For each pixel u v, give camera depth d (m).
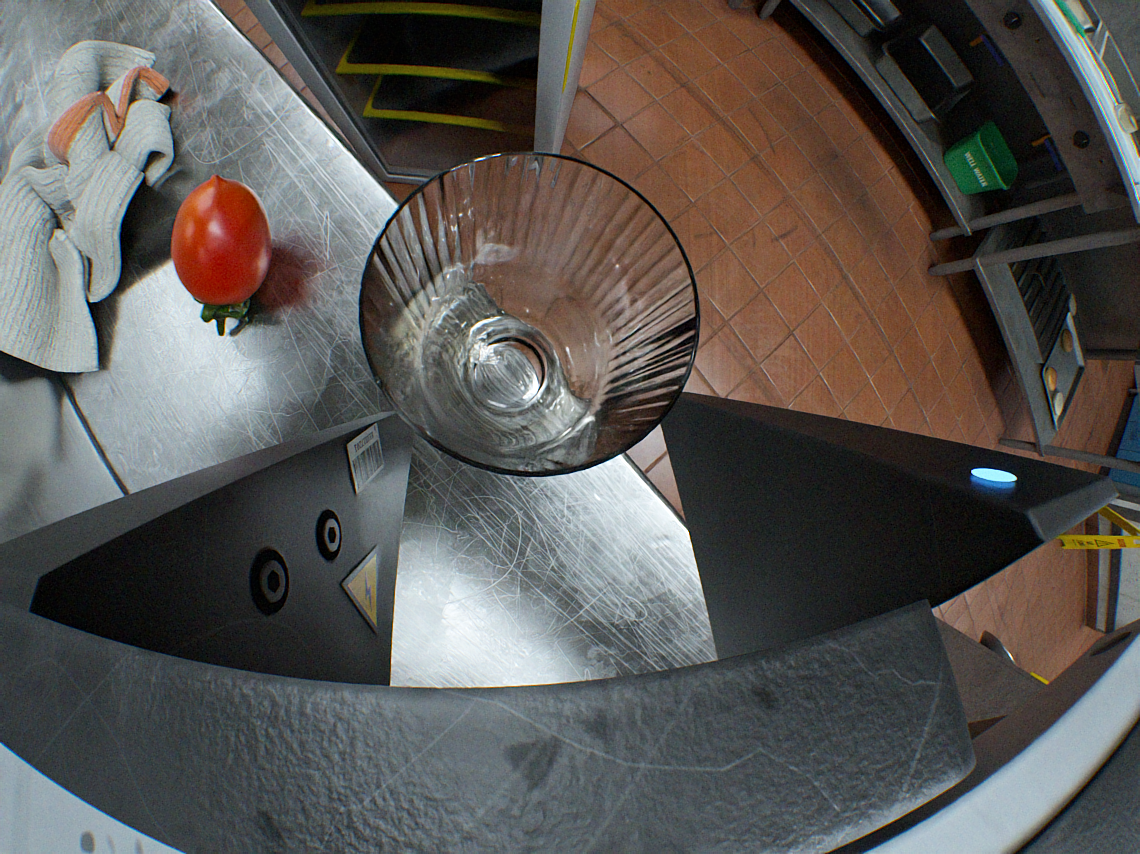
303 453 0.056
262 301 0.205
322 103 0.601
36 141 0.119
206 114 0.179
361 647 0.065
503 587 0.243
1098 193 0.531
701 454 0.087
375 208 0.208
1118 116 0.327
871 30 0.862
